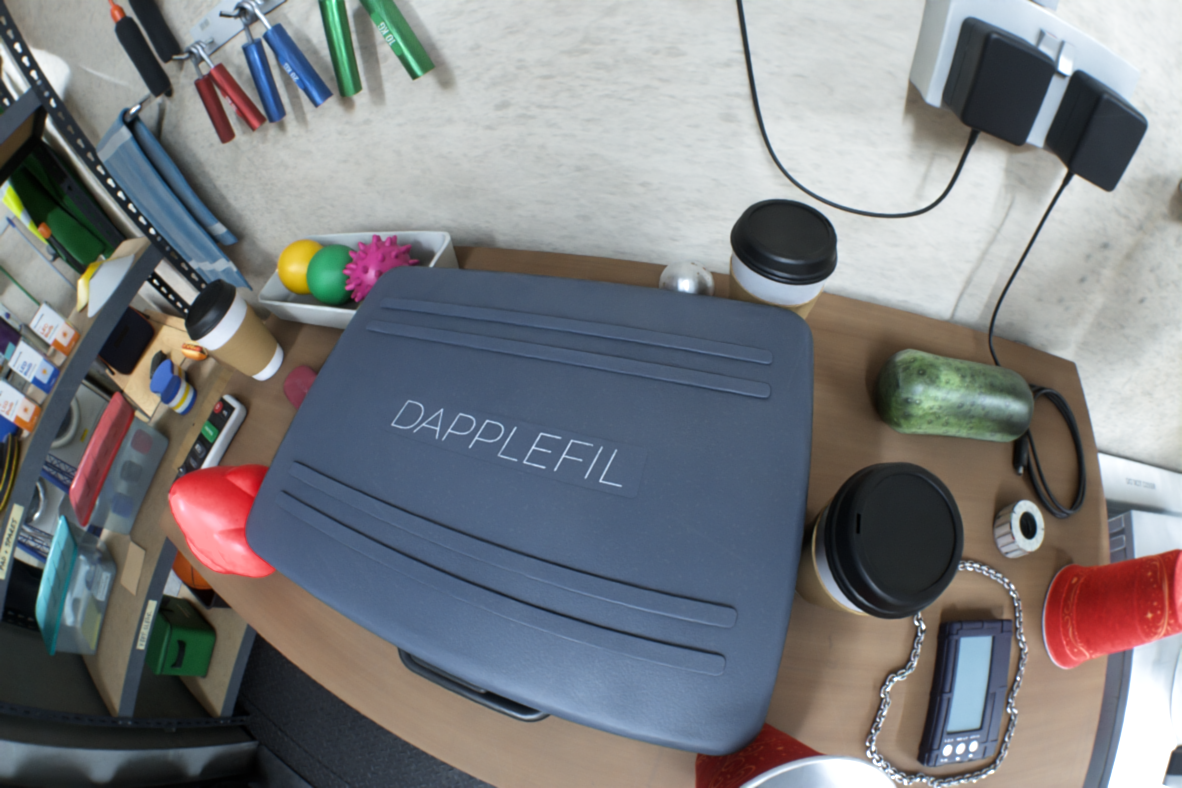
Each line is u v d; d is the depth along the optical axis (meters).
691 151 0.294
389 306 0.240
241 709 0.857
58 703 0.292
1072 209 0.166
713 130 0.271
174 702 0.686
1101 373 0.249
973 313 0.300
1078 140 0.097
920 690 0.156
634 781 0.167
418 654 0.140
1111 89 0.068
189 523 0.186
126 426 0.675
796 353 0.182
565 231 0.414
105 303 0.501
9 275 1.013
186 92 0.319
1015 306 0.266
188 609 0.900
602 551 0.152
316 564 0.163
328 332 0.385
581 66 0.256
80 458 1.506
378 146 0.370
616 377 0.191
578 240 0.420
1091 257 0.179
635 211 0.365
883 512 0.130
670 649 0.128
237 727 0.796
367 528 0.170
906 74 0.174
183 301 0.961
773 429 0.165
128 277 0.536
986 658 0.143
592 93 0.274
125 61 0.260
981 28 0.095
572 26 0.229
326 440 0.198
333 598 0.154
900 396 0.217
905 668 0.167
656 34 0.220
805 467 0.155
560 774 0.174
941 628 0.170
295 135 0.373
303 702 0.881
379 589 0.155
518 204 0.399
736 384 0.177
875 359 0.276
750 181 0.298
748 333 0.192
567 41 0.241
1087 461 0.185
